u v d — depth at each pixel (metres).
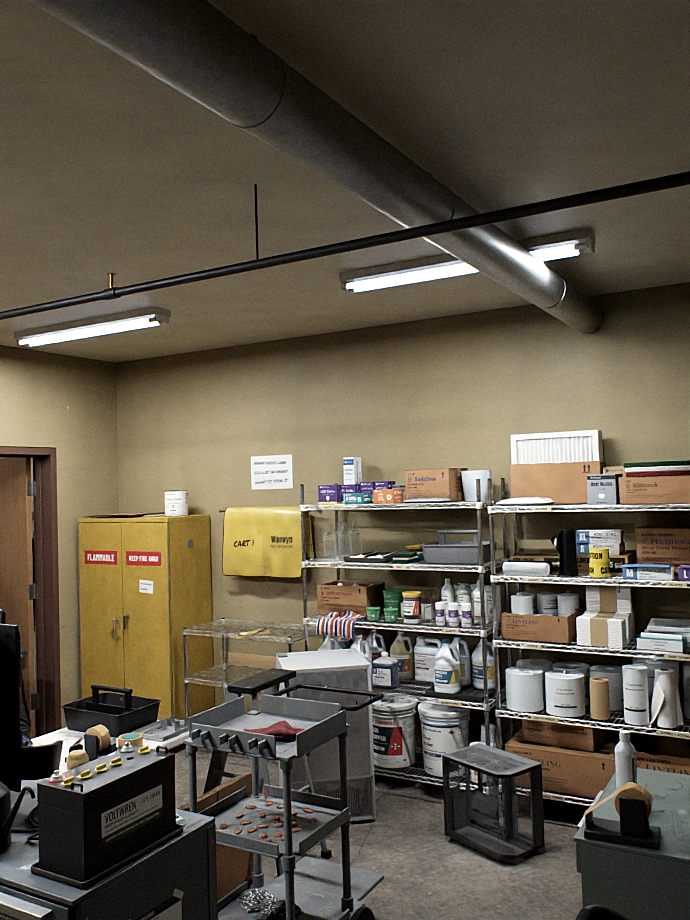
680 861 2.198
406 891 3.632
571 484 4.518
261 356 5.847
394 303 4.716
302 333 5.561
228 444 5.986
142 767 2.167
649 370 4.510
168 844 2.198
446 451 5.113
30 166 2.576
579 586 4.684
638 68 2.074
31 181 2.700
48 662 5.950
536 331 4.835
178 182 2.749
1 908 1.985
